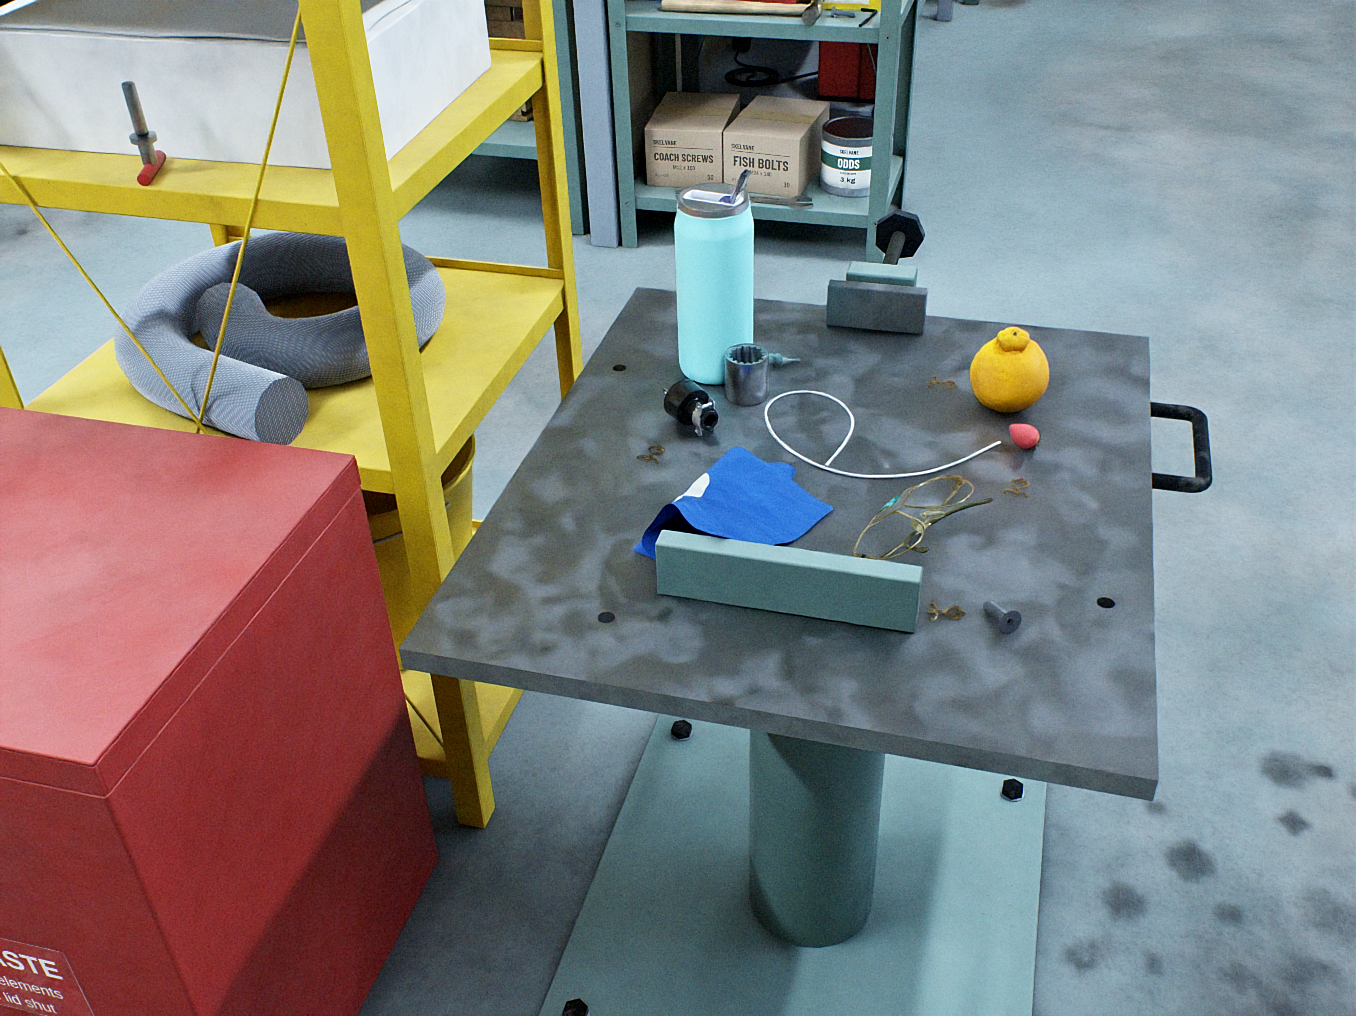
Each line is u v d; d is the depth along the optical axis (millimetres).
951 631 980
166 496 1186
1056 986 1415
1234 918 1478
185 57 1188
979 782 1632
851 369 1295
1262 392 2371
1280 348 2496
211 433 1383
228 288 1489
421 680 1680
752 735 1330
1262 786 1631
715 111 2910
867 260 2808
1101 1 4359
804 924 1424
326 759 1260
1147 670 941
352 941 1372
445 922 1502
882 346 1330
